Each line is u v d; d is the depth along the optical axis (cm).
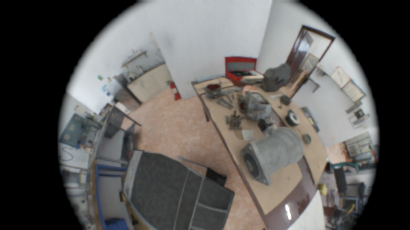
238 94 50.2
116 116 65.8
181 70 96.3
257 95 35.1
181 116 140.2
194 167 103.7
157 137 123.6
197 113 141.3
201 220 25.4
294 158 19.2
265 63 168.4
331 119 68.3
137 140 122.5
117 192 51.5
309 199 21.4
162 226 21.5
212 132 124.5
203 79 62.3
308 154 32.1
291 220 18.8
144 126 136.5
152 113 151.3
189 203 28.9
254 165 21.4
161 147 115.7
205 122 132.4
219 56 96.4
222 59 103.9
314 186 24.0
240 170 32.8
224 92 51.9
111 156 65.6
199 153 111.5
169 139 121.3
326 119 82.0
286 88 203.2
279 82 45.6
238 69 68.4
